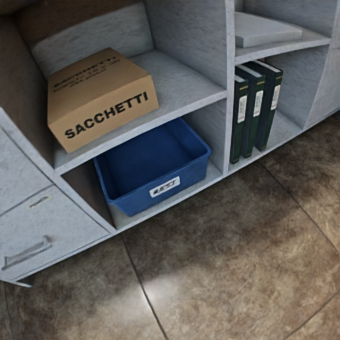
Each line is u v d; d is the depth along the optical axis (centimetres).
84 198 43.8
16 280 53.6
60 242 49.7
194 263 60.0
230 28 28.3
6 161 27.1
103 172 59.6
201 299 53.0
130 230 70.6
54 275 63.7
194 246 63.3
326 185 65.7
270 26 38.5
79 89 34.8
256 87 43.5
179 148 73.2
